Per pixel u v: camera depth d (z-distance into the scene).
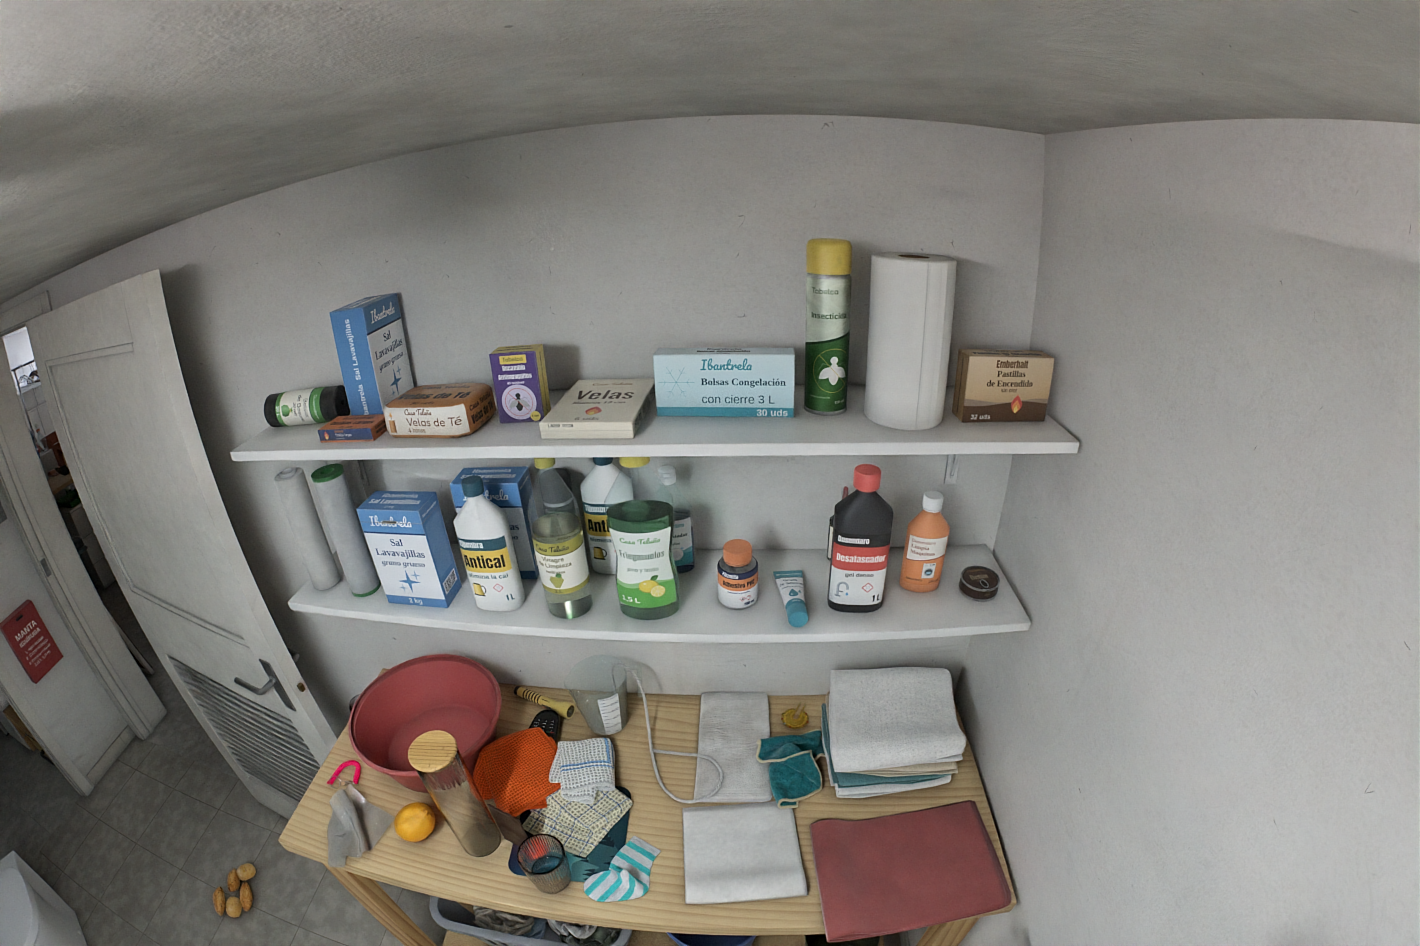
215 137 0.374
